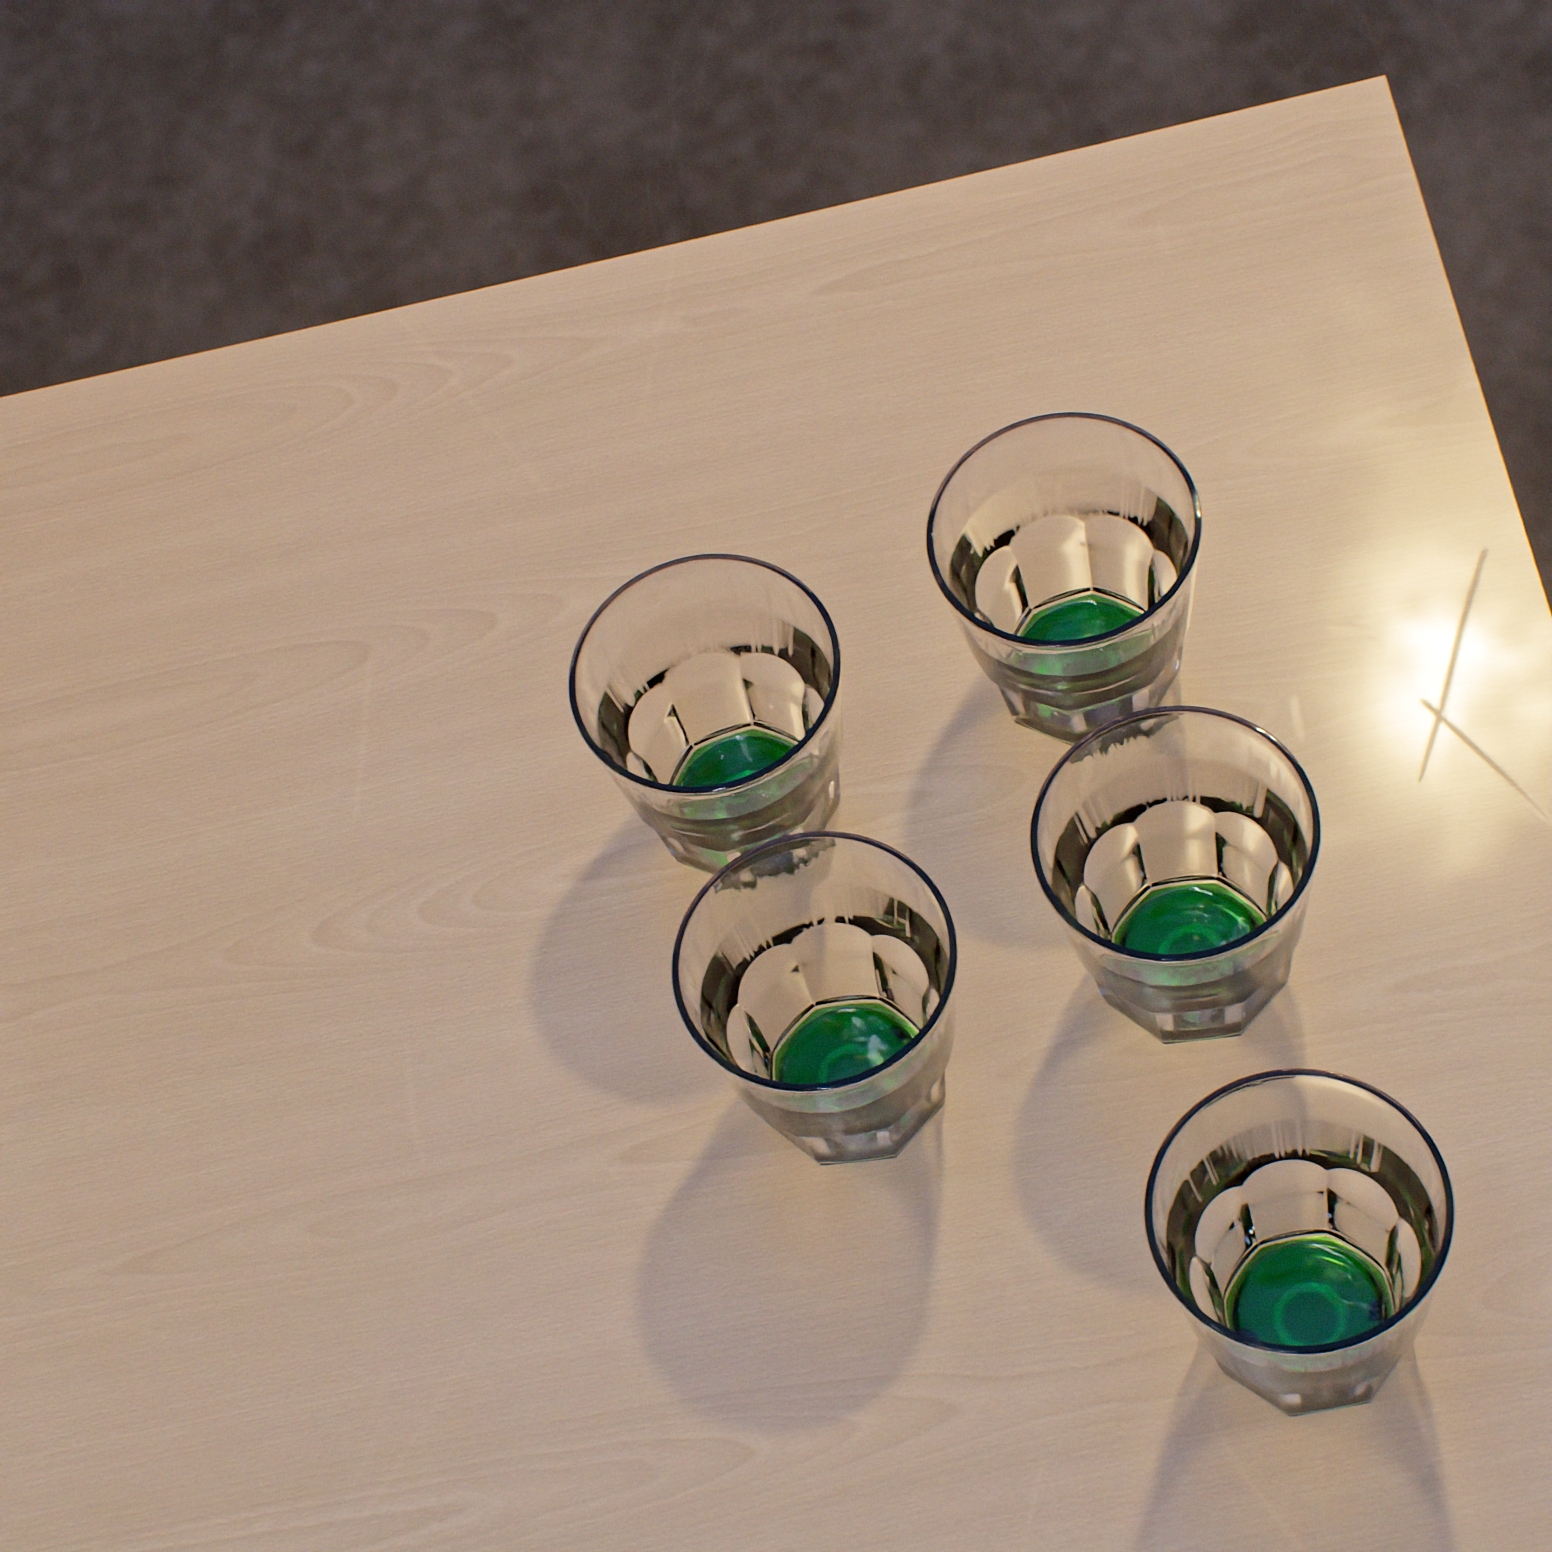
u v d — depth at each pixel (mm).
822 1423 1277
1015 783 1376
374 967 1380
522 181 2463
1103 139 2410
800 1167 1320
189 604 1464
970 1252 1297
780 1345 1292
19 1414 1322
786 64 2474
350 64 2527
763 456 1456
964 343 1466
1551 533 2234
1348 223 1465
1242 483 1419
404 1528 1282
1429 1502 1236
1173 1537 1242
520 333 1499
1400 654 1377
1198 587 1402
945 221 1493
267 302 2449
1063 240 1481
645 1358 1297
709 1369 1292
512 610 1441
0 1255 1350
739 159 2445
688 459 1461
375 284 2443
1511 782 1348
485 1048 1359
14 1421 1321
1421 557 1394
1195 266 1467
